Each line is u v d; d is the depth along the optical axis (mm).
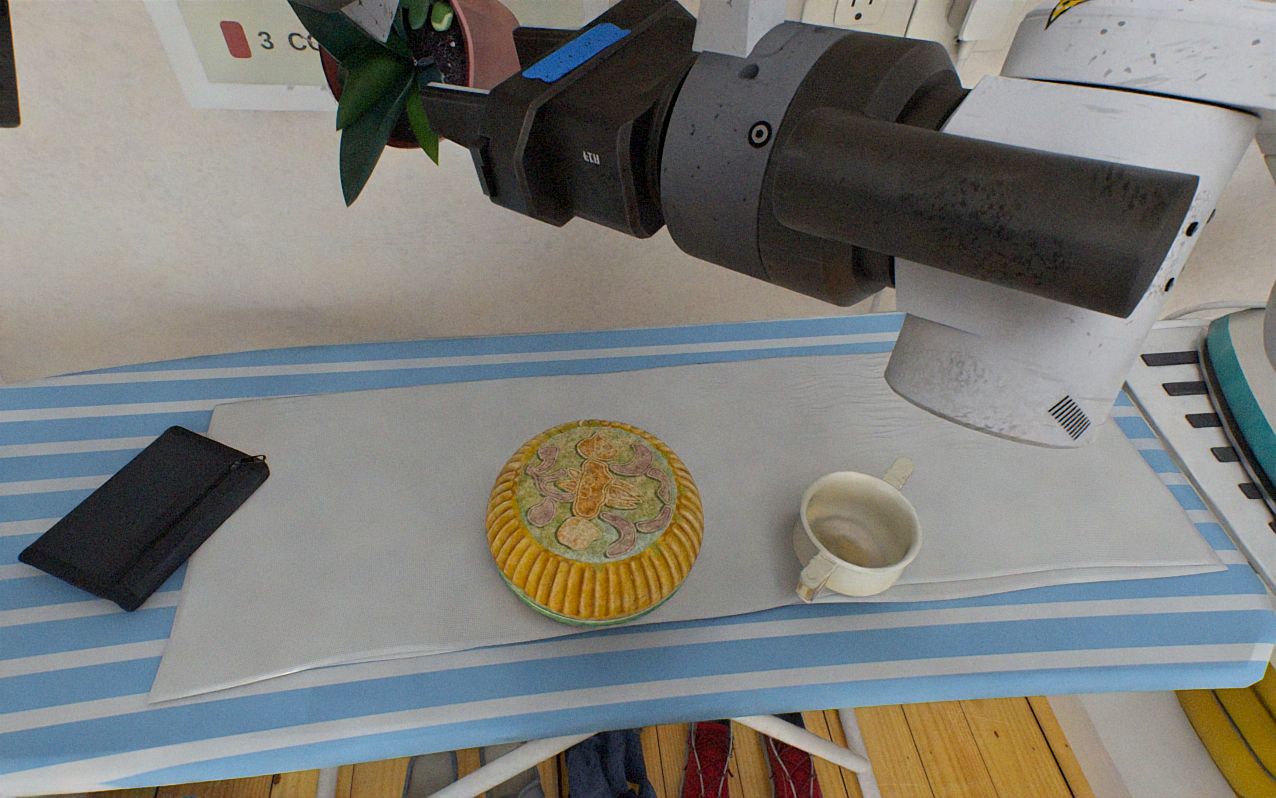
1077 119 238
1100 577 640
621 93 321
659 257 823
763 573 624
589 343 767
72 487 648
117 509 614
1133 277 204
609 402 721
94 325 811
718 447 696
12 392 701
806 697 574
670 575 549
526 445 589
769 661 584
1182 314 824
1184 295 963
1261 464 715
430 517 641
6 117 249
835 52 277
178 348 843
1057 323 250
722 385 740
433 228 766
